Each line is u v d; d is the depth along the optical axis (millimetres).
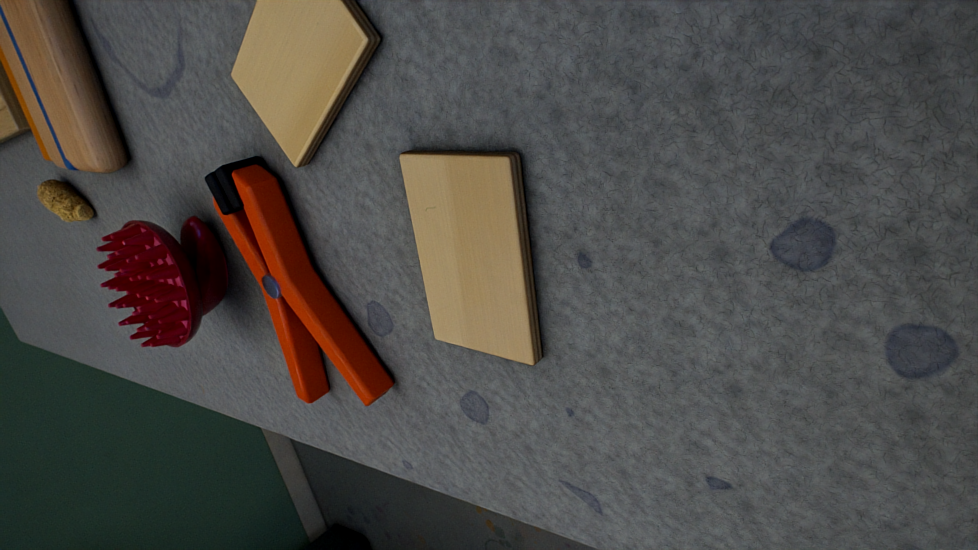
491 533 1974
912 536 169
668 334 191
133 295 353
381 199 248
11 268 705
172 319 316
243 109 282
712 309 178
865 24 128
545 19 172
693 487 211
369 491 2400
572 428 236
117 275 327
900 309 147
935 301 142
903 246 141
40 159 484
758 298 168
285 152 262
